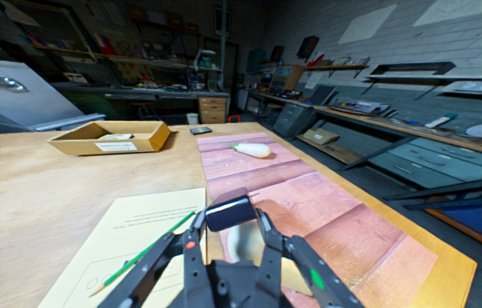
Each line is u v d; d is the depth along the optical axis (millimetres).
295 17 1947
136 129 474
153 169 325
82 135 370
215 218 109
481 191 913
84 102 1268
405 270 183
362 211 267
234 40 2687
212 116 1979
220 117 2053
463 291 169
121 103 1621
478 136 808
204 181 304
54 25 1876
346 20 1399
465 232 795
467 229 787
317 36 1713
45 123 583
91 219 207
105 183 273
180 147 435
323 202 279
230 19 2381
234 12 2323
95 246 173
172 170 329
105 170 307
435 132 797
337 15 1461
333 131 1793
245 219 107
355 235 221
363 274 175
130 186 272
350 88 1498
